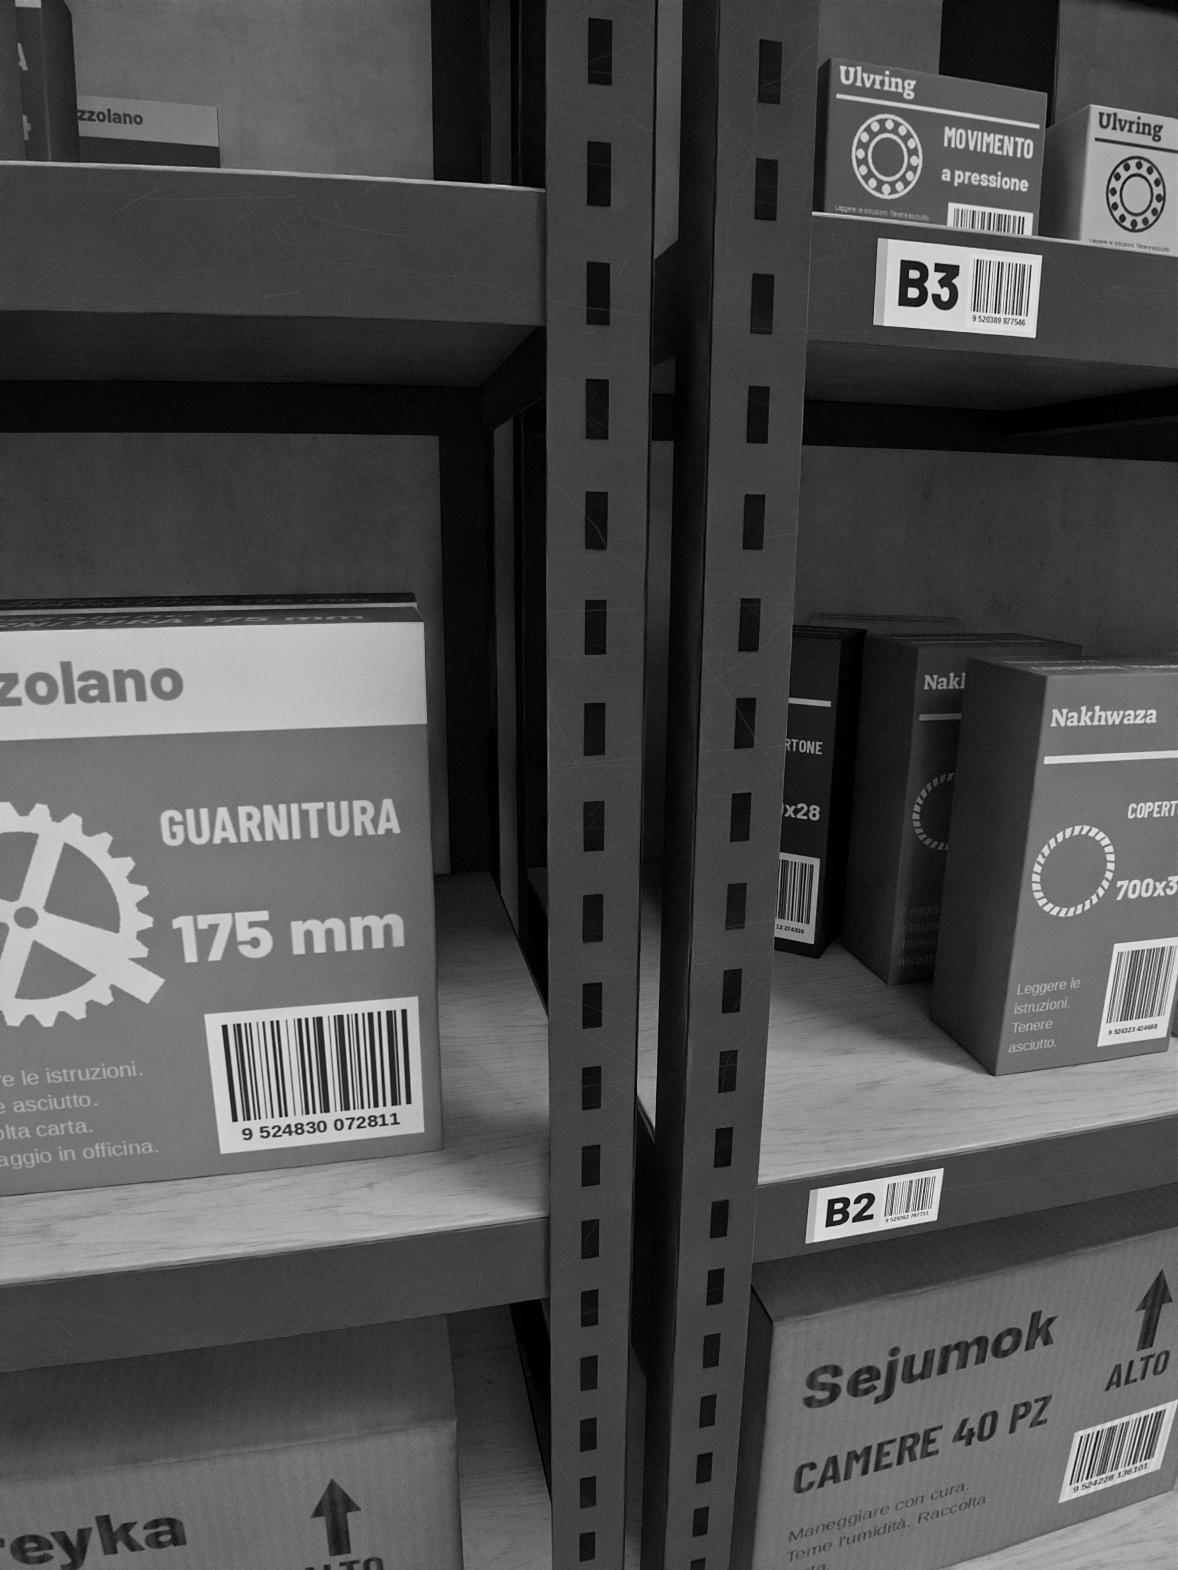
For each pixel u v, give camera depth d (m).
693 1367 0.459
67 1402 0.513
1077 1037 0.534
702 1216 0.438
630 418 0.344
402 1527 0.525
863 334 0.357
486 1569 0.647
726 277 0.339
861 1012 0.601
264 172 0.304
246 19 0.667
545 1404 0.917
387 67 0.695
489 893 0.794
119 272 0.300
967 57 0.594
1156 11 0.806
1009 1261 0.584
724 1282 0.450
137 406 0.699
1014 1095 0.511
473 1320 0.867
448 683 0.802
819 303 0.351
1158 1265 0.617
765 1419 0.561
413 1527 0.527
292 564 0.768
